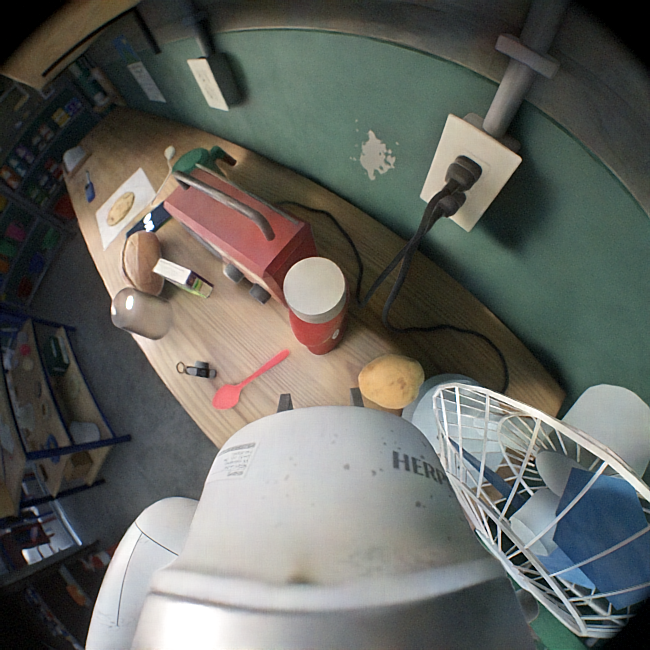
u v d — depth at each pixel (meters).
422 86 0.153
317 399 0.358
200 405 0.371
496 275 0.301
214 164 0.367
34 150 0.838
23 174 0.807
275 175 0.443
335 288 0.197
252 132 0.414
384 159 0.281
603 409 0.096
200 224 0.271
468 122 0.140
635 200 0.078
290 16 0.130
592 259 0.153
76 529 1.110
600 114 0.058
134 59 0.295
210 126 0.488
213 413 0.366
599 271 0.153
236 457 0.056
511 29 0.054
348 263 0.392
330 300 0.195
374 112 0.219
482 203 0.190
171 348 0.393
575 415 0.116
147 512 0.103
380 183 0.330
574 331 0.236
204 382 0.377
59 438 0.783
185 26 0.171
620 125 0.050
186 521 0.103
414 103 0.177
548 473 0.126
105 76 0.432
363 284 0.384
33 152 0.841
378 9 0.093
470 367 0.345
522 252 0.233
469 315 0.360
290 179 0.437
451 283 0.372
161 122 0.562
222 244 0.265
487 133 0.137
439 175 0.201
